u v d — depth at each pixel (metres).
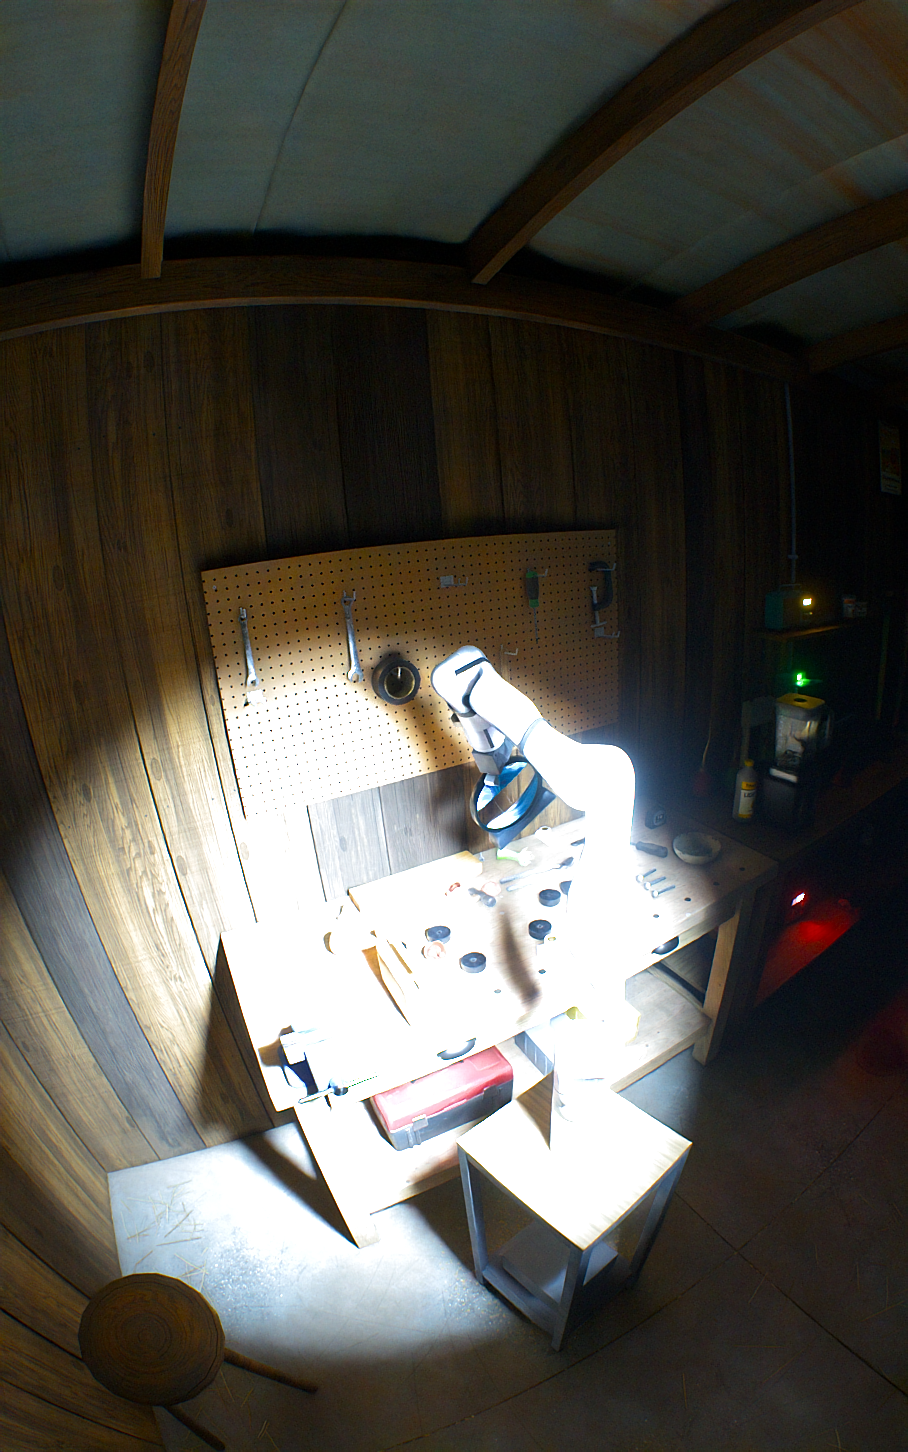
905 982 2.069
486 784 1.219
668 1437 0.726
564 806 1.990
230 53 0.487
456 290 1.290
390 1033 1.192
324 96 0.660
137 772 1.342
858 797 1.936
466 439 1.483
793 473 2.087
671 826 1.916
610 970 0.811
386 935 1.454
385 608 1.498
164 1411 0.792
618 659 1.926
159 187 0.691
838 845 2.844
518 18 0.490
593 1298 1.084
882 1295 0.913
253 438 1.249
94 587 1.181
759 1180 1.435
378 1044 1.163
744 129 0.757
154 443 1.149
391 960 1.254
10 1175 0.941
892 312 1.530
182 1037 1.579
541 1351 1.042
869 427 2.347
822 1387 0.722
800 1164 1.445
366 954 1.449
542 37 0.540
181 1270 1.260
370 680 1.535
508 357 1.457
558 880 1.694
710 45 0.460
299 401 1.266
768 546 2.145
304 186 0.936
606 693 1.910
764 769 2.221
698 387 1.779
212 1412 0.824
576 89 0.688
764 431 1.980
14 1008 1.311
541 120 0.792
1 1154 0.953
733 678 2.238
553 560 1.682
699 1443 0.684
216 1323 0.748
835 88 0.527
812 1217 1.251
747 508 2.034
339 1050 1.022
